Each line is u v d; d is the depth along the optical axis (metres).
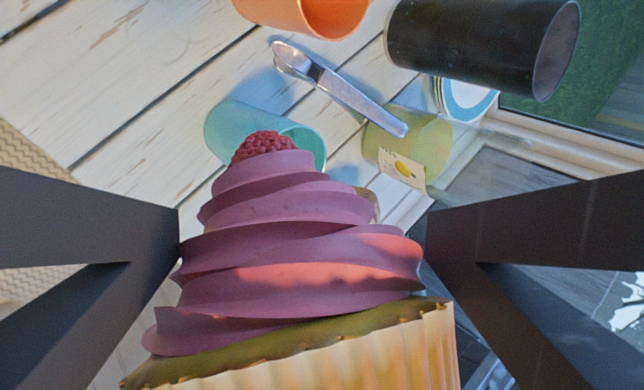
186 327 0.054
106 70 0.291
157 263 0.063
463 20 0.390
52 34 0.259
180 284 0.069
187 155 0.367
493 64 0.375
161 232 0.064
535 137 0.910
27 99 0.265
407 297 0.065
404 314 0.053
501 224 0.052
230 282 0.054
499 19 0.363
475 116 0.654
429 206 0.942
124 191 0.340
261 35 0.366
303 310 0.051
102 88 0.294
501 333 0.051
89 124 0.299
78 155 0.303
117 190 0.336
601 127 4.459
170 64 0.321
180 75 0.331
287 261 0.056
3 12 0.237
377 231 0.067
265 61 0.381
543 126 0.894
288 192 0.070
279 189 0.072
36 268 0.512
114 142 0.317
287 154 0.077
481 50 0.379
